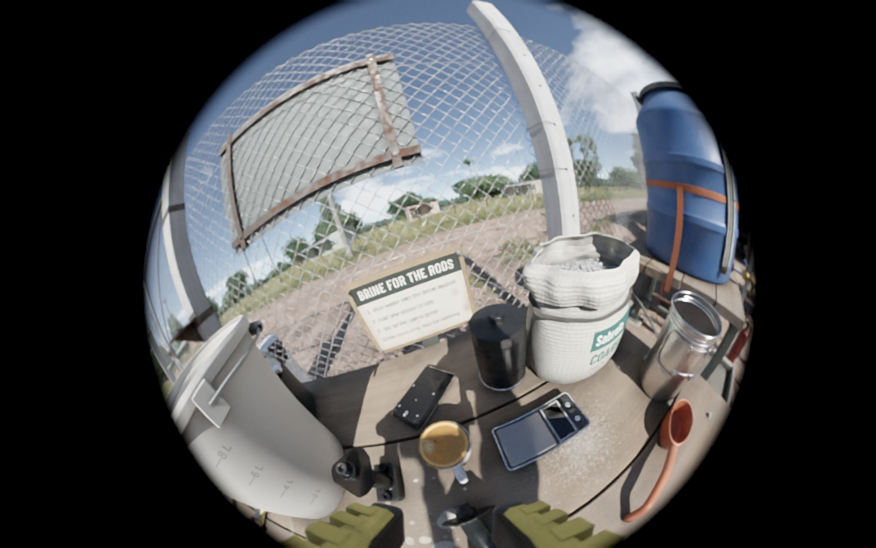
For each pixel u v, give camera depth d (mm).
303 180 422
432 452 154
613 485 55
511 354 200
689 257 218
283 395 135
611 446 104
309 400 262
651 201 354
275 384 131
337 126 380
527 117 472
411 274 311
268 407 95
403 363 361
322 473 106
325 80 253
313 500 64
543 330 201
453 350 365
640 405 123
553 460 129
